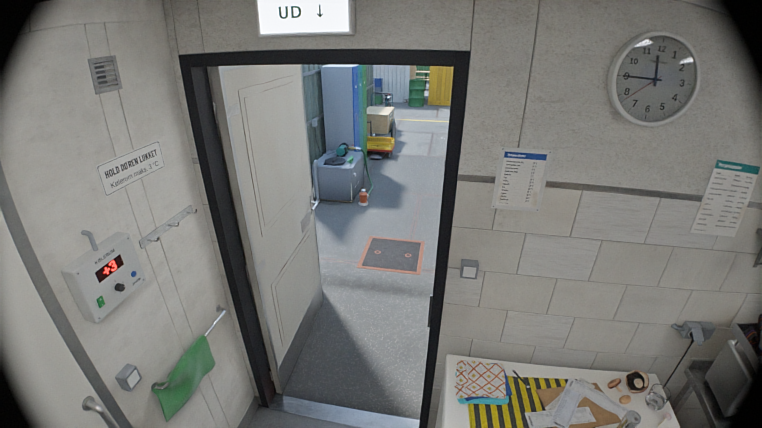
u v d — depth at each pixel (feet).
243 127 5.422
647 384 4.490
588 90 3.601
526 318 5.115
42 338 2.610
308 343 9.188
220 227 5.372
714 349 4.765
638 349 5.015
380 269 12.116
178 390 4.673
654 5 3.085
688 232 4.062
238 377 6.628
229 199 5.477
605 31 3.307
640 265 4.393
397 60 3.826
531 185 4.189
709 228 3.967
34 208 2.748
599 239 4.357
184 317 4.989
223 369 6.093
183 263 4.902
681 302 4.519
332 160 16.401
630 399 4.383
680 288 4.427
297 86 7.444
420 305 10.518
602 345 5.097
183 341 4.988
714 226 3.942
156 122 4.152
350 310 10.316
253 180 5.853
